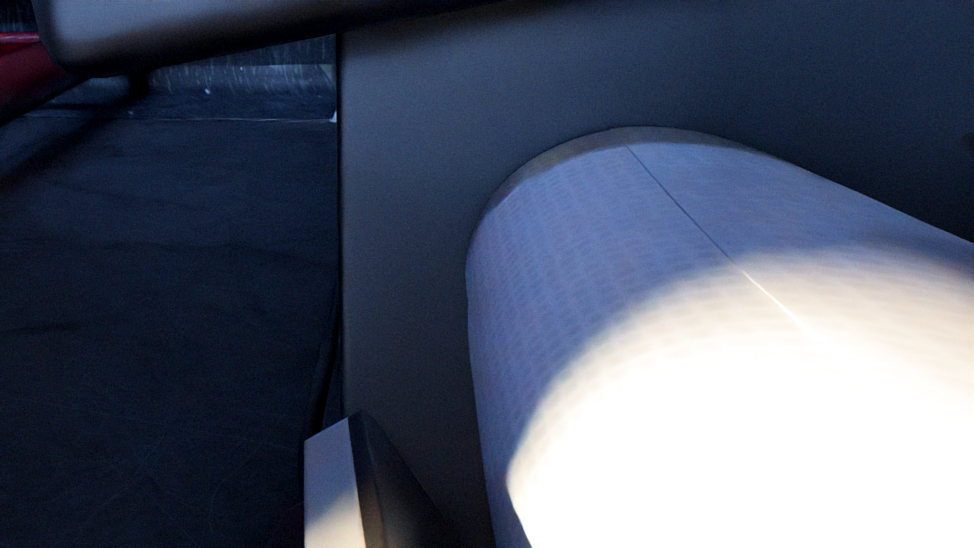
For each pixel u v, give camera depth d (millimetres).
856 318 66
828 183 100
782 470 56
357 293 138
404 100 129
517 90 124
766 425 57
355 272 138
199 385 272
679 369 65
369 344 140
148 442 244
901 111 111
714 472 57
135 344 301
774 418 58
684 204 89
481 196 128
